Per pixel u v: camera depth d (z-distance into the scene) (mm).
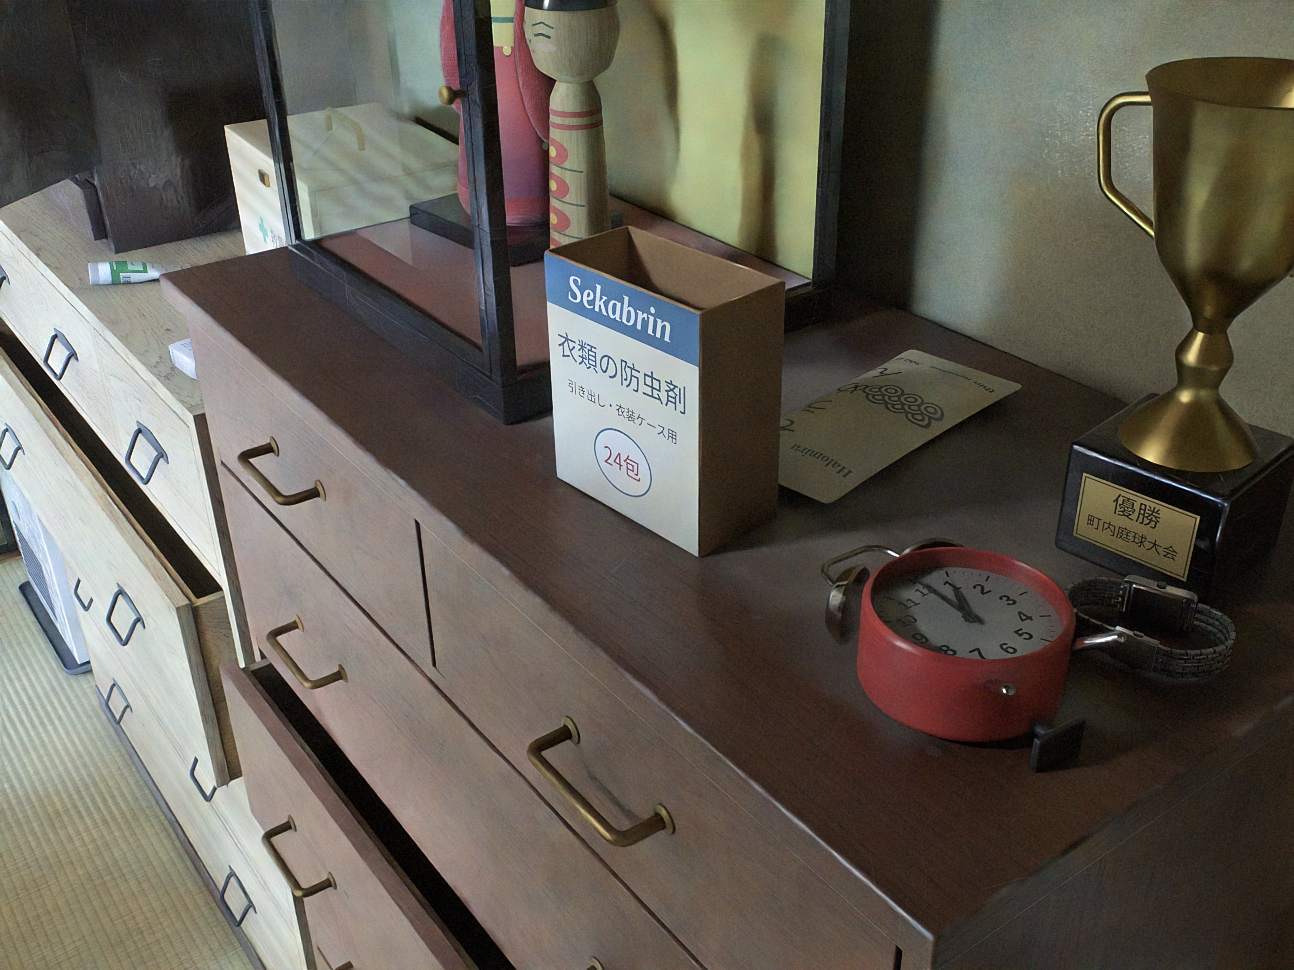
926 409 897
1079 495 754
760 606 736
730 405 747
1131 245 920
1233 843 717
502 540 799
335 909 1267
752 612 731
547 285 797
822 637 711
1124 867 641
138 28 1601
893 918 554
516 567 774
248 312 1115
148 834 2235
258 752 1333
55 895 2123
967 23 975
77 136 1577
